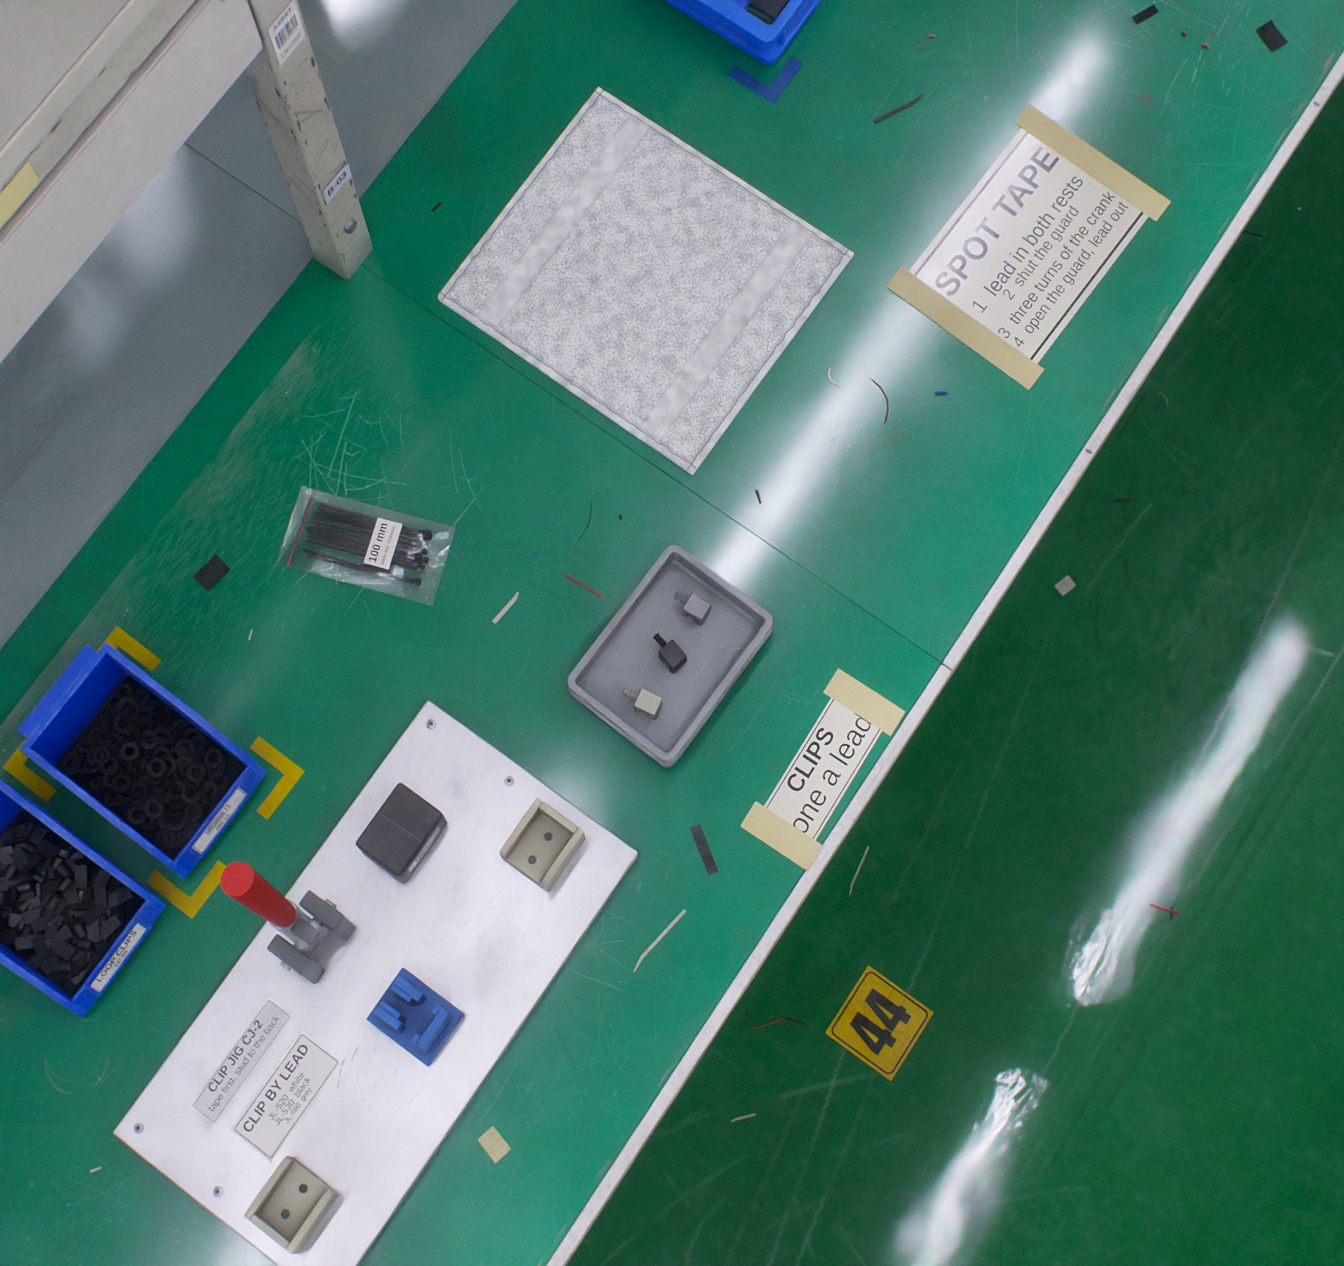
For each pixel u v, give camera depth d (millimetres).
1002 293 1713
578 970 1551
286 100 1443
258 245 1727
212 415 1681
